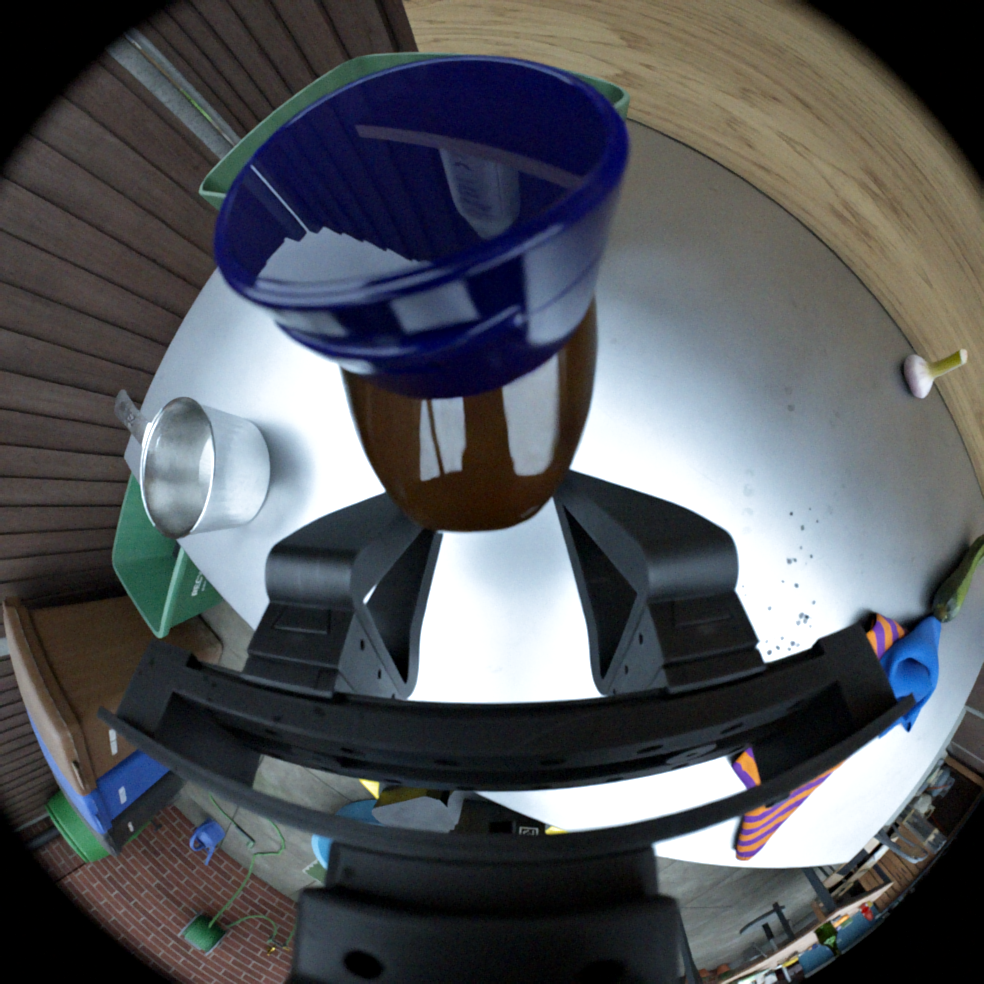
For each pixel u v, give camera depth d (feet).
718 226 0.578
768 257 0.563
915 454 0.499
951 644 0.423
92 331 1.605
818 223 0.496
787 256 0.556
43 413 1.411
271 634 0.182
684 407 0.590
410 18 0.392
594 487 0.317
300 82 0.869
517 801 0.606
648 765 0.176
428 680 0.631
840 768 0.491
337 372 0.661
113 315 1.751
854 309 0.529
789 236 0.553
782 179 0.468
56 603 2.006
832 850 0.431
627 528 0.220
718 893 2.714
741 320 0.575
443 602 0.630
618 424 0.603
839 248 0.502
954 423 0.455
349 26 0.482
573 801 0.592
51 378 1.373
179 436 0.608
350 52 0.662
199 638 3.343
